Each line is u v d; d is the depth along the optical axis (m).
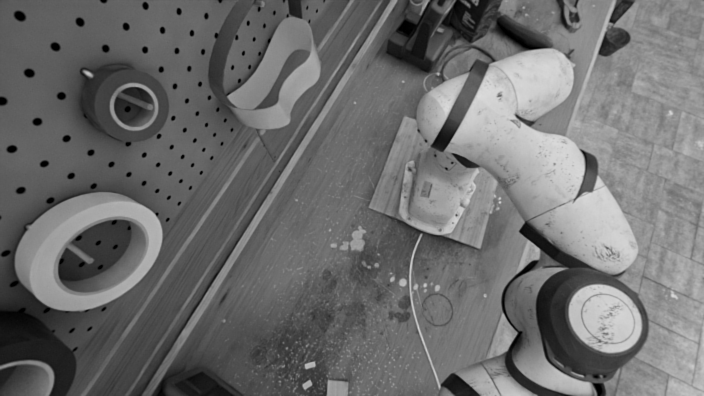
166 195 0.399
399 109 0.911
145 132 0.290
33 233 0.259
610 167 1.805
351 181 0.845
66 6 0.221
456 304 0.743
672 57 2.033
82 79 0.251
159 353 0.617
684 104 1.924
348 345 0.719
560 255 0.419
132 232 0.345
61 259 0.305
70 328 0.354
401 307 0.743
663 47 2.059
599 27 0.989
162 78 0.317
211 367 0.711
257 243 0.771
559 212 0.417
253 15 0.396
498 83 0.462
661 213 1.716
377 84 0.940
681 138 1.853
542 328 0.364
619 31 1.981
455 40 0.985
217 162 0.507
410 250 0.784
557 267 0.441
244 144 0.556
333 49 0.720
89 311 0.368
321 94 0.779
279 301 0.753
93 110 0.250
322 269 0.774
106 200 0.290
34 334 0.256
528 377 0.380
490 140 0.455
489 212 0.801
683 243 1.664
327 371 0.704
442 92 0.471
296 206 0.826
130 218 0.311
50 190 0.267
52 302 0.276
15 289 0.278
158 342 0.594
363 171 0.853
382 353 0.713
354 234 0.799
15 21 0.201
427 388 0.690
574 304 0.338
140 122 0.289
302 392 0.692
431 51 0.897
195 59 0.344
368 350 0.716
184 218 0.494
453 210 0.734
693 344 1.513
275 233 0.805
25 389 0.280
